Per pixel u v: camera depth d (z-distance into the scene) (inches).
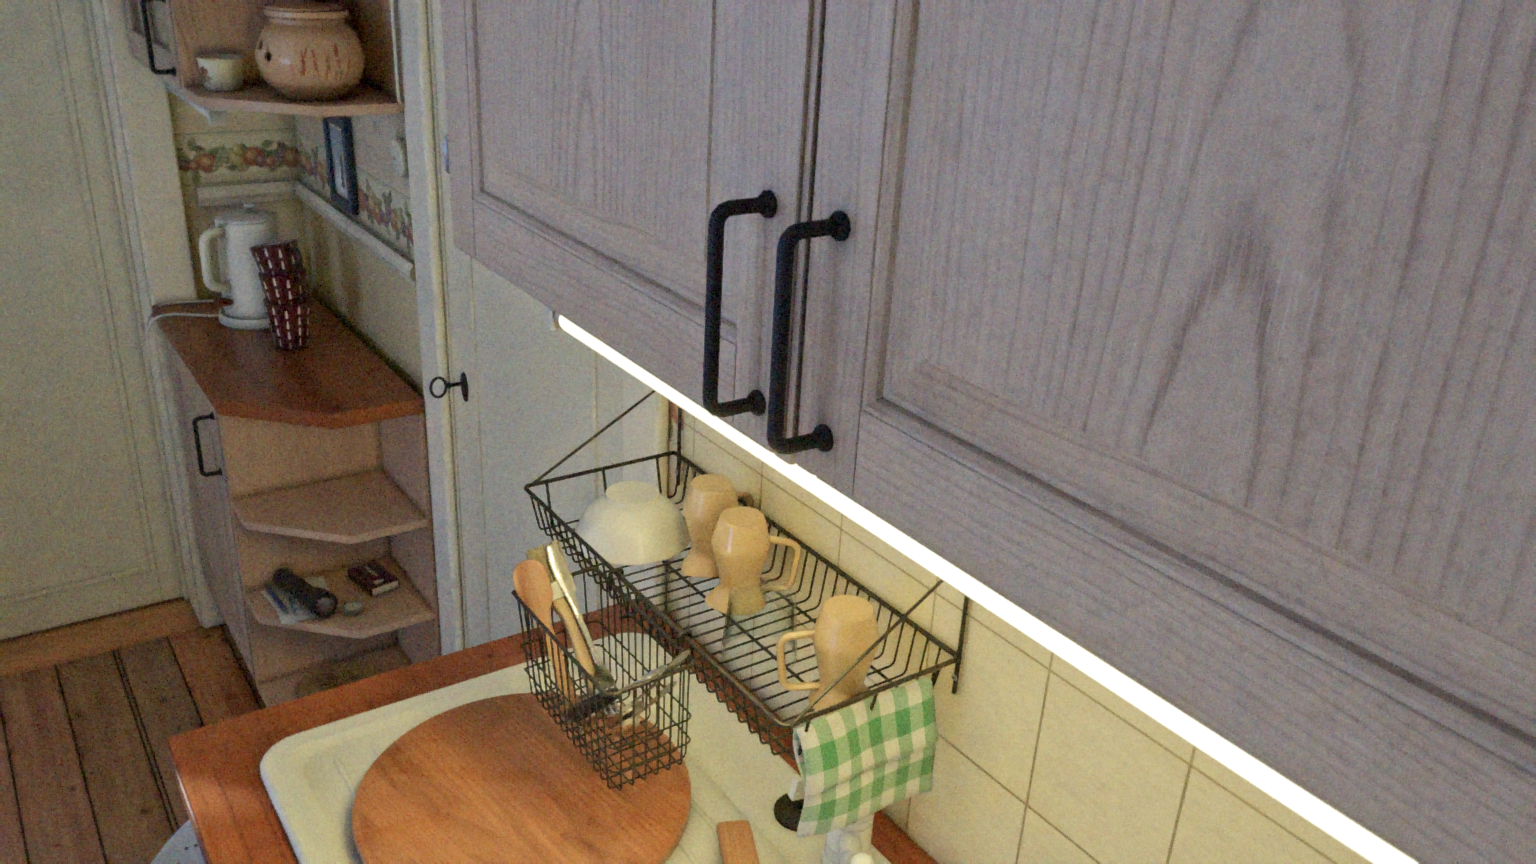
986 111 22.12
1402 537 17.09
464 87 42.25
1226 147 18.21
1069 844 43.23
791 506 54.12
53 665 118.08
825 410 28.02
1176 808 38.74
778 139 27.52
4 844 96.15
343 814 50.78
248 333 104.95
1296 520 18.44
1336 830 21.47
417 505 99.21
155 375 117.20
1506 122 14.95
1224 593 19.89
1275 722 19.40
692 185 31.06
